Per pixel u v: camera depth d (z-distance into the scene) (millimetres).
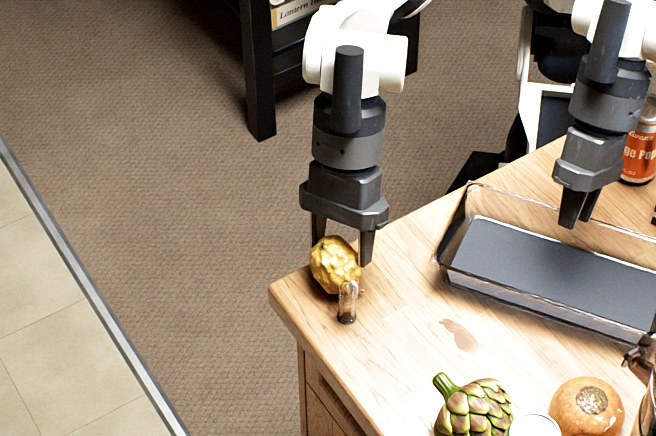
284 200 2971
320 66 1425
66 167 3051
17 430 2547
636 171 1672
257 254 2860
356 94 1399
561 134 2127
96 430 2546
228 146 3095
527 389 1478
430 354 1514
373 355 1513
